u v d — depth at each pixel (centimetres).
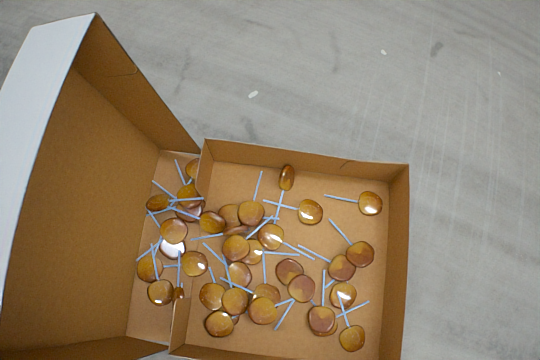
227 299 55.5
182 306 52.7
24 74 27.6
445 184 65.9
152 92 42.7
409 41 76.6
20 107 26.2
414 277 60.4
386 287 58.7
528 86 74.4
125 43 75.1
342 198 63.8
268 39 75.5
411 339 57.0
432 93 72.2
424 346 56.6
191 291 59.0
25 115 25.7
